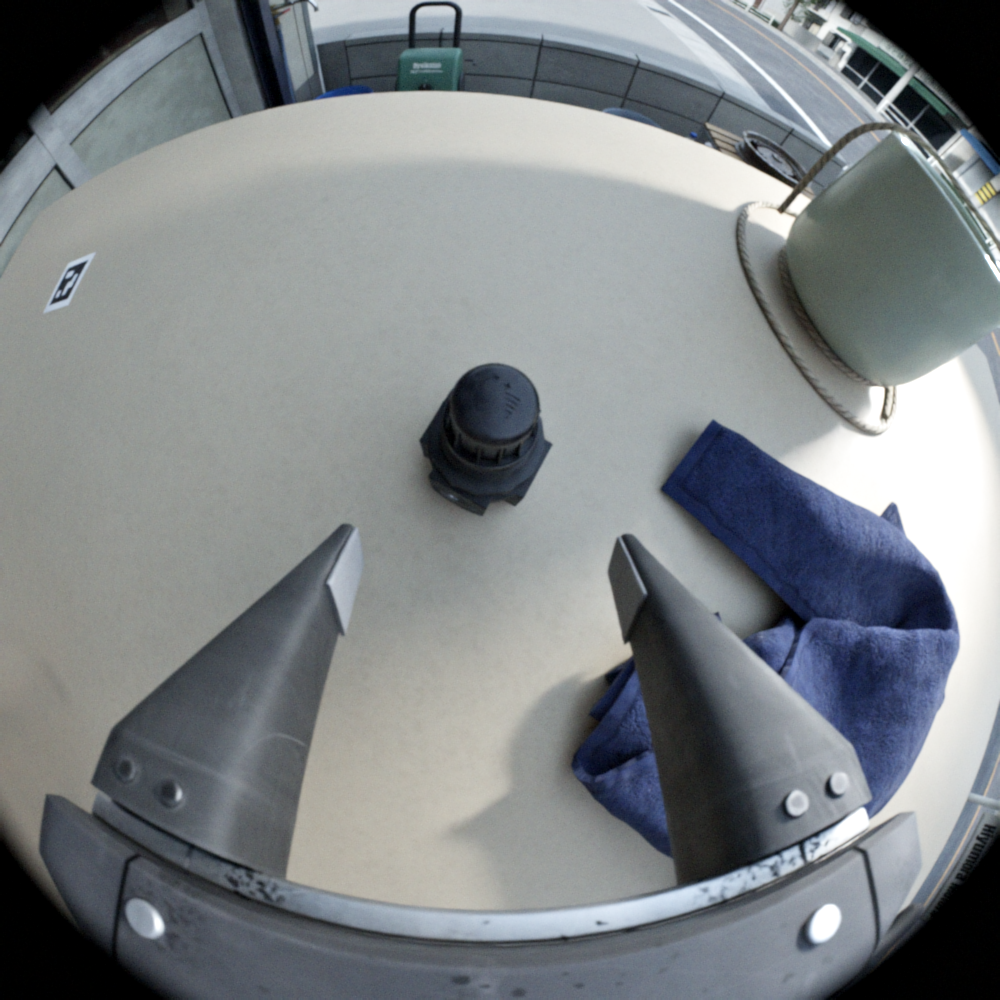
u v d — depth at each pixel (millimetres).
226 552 167
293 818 50
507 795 162
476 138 221
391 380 187
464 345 192
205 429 174
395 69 1011
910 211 89
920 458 222
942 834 164
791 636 163
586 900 152
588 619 178
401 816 155
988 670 207
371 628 169
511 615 175
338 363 186
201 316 183
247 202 199
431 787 159
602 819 162
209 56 421
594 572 181
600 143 232
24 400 160
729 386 204
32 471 155
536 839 158
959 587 211
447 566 176
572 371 195
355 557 97
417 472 181
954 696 195
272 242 194
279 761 50
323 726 159
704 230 225
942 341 121
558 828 160
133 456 168
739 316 214
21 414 158
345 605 89
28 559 146
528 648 174
